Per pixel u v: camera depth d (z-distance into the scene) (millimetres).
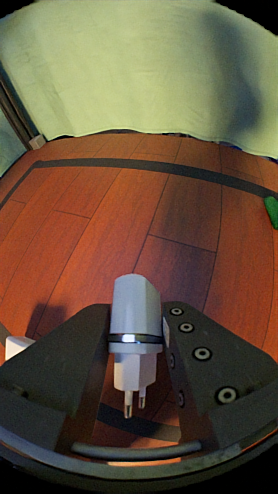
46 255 195
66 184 260
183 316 70
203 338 51
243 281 131
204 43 75
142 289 81
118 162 259
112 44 128
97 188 236
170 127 276
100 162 271
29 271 189
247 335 104
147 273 159
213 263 148
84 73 203
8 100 248
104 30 94
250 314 113
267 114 131
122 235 186
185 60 128
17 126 325
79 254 186
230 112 185
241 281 132
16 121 311
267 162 202
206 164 220
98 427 80
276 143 174
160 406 89
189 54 112
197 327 59
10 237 231
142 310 73
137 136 300
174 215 185
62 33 89
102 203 218
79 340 56
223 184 194
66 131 385
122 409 93
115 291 84
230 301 126
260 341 95
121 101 263
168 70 160
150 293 86
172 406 86
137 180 227
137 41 111
